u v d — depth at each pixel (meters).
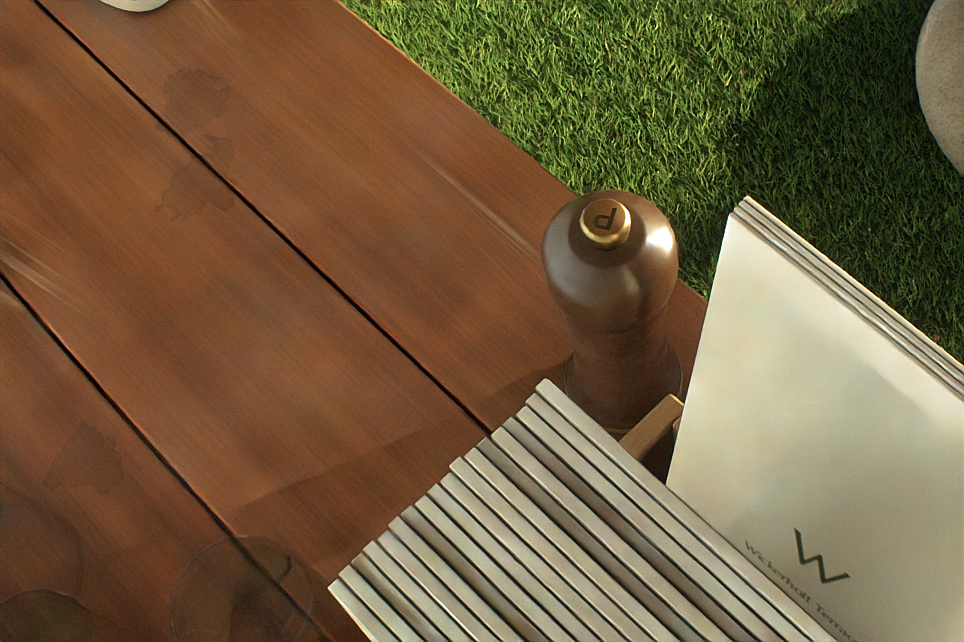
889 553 0.506
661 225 0.627
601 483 0.422
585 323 0.637
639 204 0.630
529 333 0.791
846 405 0.472
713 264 1.662
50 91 0.904
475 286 0.807
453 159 0.846
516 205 0.827
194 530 0.762
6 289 0.842
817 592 0.564
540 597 0.410
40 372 0.814
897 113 1.729
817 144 1.722
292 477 0.769
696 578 0.406
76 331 0.824
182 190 0.858
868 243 1.654
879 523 0.499
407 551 0.418
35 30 0.928
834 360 0.462
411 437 0.772
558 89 1.784
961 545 0.468
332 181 0.849
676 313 0.786
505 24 1.849
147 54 0.908
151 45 0.910
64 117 0.893
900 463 0.468
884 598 0.527
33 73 0.912
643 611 0.402
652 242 0.620
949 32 1.666
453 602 0.410
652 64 1.798
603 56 1.812
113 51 0.912
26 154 0.884
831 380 0.470
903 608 0.520
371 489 0.761
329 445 0.775
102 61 0.911
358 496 0.760
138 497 0.774
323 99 0.876
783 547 0.564
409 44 1.854
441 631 0.410
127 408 0.798
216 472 0.775
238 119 0.876
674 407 0.633
